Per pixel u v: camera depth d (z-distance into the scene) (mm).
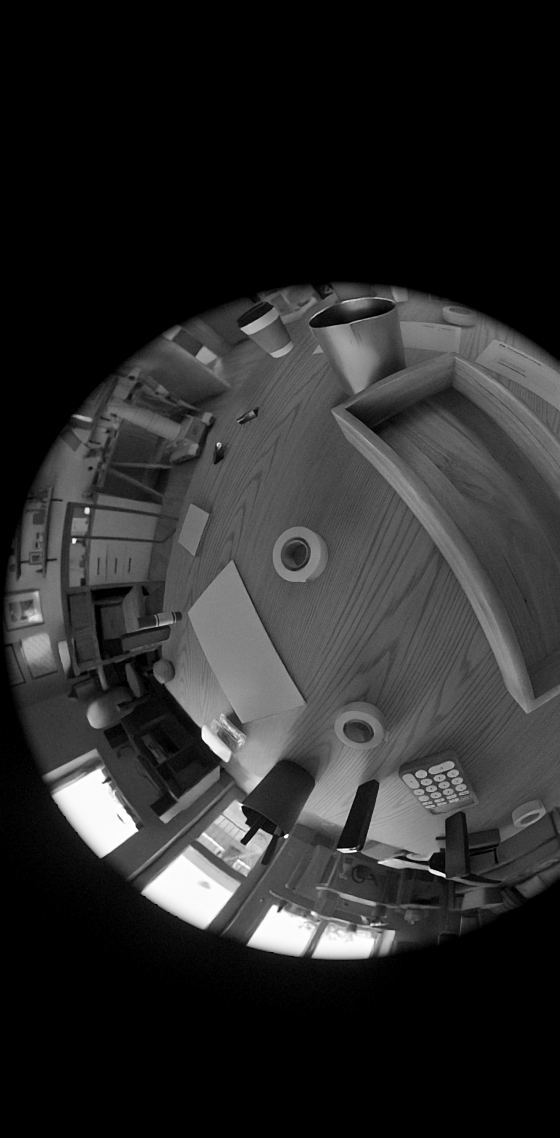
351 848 128
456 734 180
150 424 673
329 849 1273
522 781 156
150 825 755
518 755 157
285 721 251
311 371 154
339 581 196
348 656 206
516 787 159
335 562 194
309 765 255
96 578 1044
